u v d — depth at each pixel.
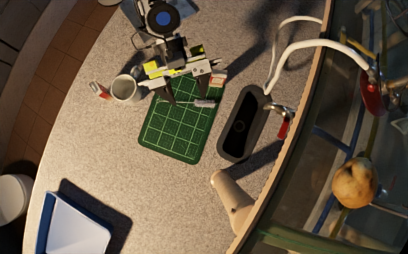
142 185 0.743
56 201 0.728
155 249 0.714
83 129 0.765
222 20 0.812
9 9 1.039
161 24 0.386
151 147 0.756
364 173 0.217
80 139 0.761
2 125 1.473
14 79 1.457
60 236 0.709
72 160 0.752
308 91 0.314
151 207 0.734
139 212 0.731
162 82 0.513
